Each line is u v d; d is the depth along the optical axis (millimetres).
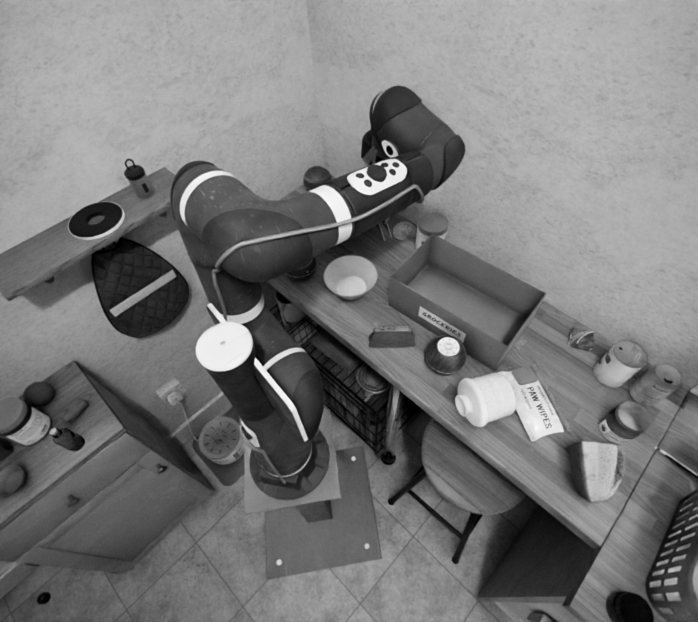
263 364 851
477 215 1171
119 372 1393
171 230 1225
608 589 799
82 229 953
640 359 959
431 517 1700
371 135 827
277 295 1609
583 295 1086
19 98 805
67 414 1079
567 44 759
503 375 1042
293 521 1695
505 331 1131
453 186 1166
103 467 1118
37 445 1066
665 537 839
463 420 998
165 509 1510
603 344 1103
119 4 834
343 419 1867
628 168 817
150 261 1182
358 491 1752
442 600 1540
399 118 754
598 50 732
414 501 1736
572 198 939
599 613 779
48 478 1018
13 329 1051
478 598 1523
